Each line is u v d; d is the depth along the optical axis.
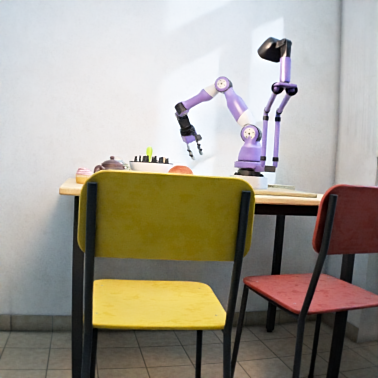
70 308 1.894
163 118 1.950
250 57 2.044
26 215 1.814
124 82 1.890
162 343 1.849
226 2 1.991
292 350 1.832
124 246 0.855
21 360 1.541
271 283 1.353
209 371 1.597
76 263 1.208
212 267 2.066
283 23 2.080
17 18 1.738
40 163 1.816
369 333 1.944
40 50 1.778
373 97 1.911
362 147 1.990
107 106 1.878
